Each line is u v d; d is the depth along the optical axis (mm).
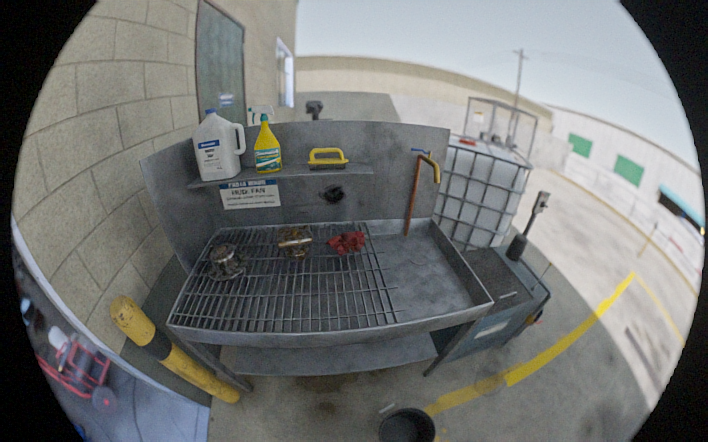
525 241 1091
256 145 706
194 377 609
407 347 1034
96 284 333
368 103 5492
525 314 1020
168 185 571
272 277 743
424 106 5700
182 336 524
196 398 712
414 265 956
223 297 640
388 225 1130
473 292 772
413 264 961
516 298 919
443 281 871
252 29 1493
